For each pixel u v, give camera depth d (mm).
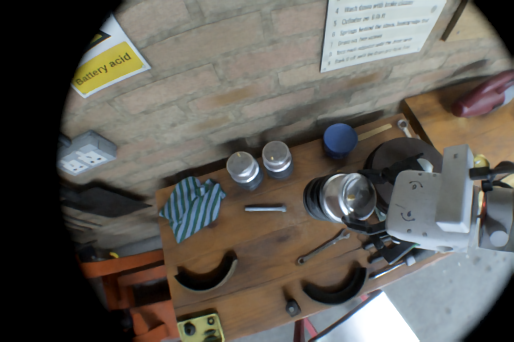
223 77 431
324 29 402
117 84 346
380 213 607
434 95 771
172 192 650
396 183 291
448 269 1294
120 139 474
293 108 613
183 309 529
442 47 557
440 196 195
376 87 649
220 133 602
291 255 580
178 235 587
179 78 391
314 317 1223
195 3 281
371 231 280
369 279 552
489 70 774
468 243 218
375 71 575
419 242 243
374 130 713
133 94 380
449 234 220
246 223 614
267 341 1175
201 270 568
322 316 1224
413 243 249
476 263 1295
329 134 643
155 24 283
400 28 443
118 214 750
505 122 726
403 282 1280
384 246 267
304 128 739
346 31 412
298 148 699
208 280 543
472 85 792
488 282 1238
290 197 639
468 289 1236
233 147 697
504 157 673
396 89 698
